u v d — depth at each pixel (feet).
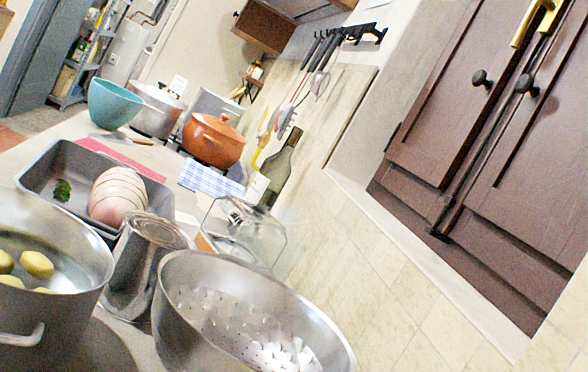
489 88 2.757
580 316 1.239
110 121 4.819
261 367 2.128
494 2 3.200
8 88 11.869
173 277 1.997
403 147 3.425
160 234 2.138
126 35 20.503
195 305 2.144
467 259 2.451
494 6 3.176
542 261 1.928
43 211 1.875
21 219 1.856
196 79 10.580
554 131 2.148
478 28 3.250
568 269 1.720
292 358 2.159
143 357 1.895
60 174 3.137
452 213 2.588
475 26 3.303
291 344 2.202
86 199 3.009
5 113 12.451
